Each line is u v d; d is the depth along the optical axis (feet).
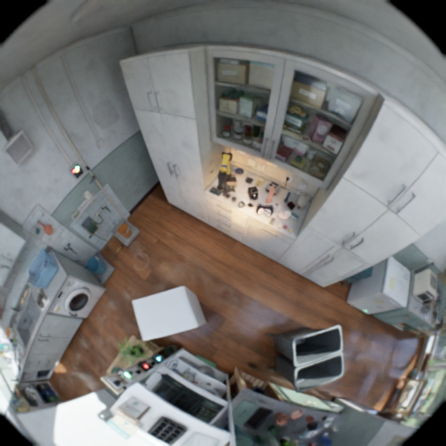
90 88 3.778
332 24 1.304
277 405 3.084
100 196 6.976
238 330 6.638
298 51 2.425
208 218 8.184
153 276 7.806
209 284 7.621
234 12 2.025
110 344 6.149
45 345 4.068
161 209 9.538
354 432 1.647
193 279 7.737
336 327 3.995
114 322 6.692
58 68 2.209
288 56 2.013
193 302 5.287
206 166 5.677
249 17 2.057
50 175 4.275
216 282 7.657
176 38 3.258
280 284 7.503
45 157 3.766
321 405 3.436
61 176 4.739
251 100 3.547
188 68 2.692
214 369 5.620
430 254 3.427
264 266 7.933
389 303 4.518
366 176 2.530
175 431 1.628
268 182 6.600
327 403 3.839
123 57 3.860
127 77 3.462
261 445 2.230
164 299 4.638
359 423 1.894
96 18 0.992
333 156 3.336
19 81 1.280
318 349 4.413
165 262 8.127
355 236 3.806
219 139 4.836
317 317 6.642
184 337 6.519
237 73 3.032
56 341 4.742
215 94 3.822
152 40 3.472
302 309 6.891
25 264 4.191
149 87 3.559
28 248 4.229
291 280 7.558
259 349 6.190
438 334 3.155
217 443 1.546
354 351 5.518
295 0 1.000
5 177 2.541
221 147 5.856
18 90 1.468
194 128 4.185
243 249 8.355
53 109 3.080
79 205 6.108
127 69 3.187
